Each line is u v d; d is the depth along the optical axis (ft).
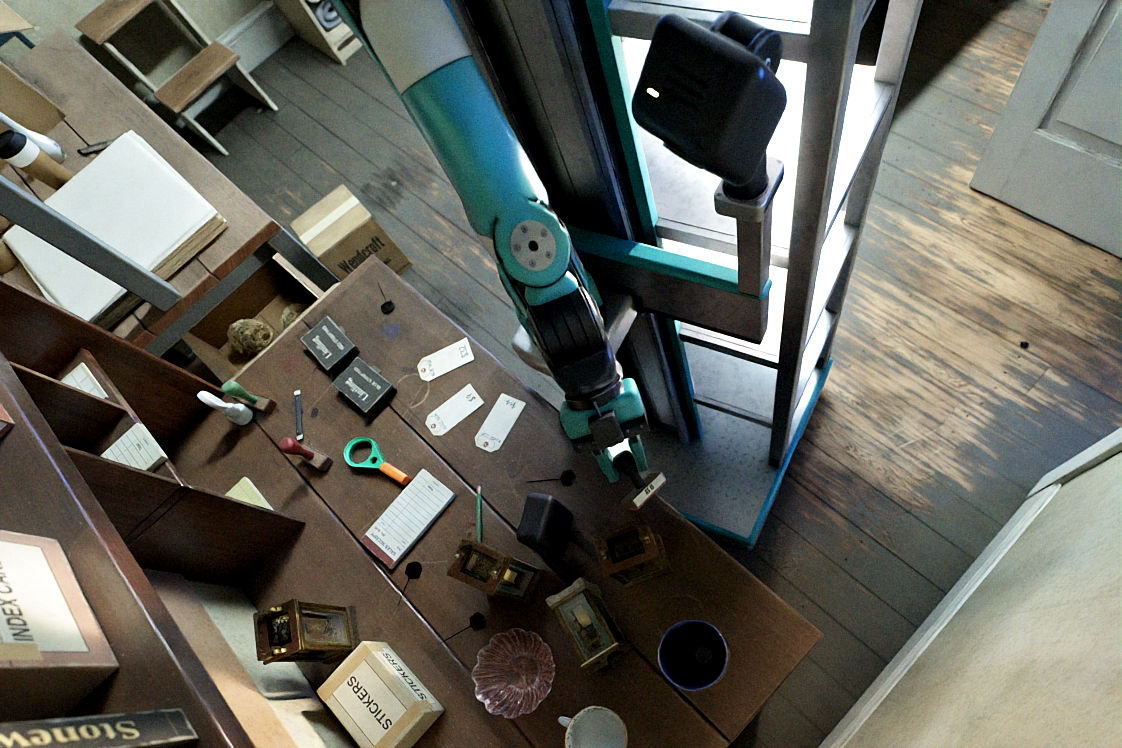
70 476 1.575
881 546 4.800
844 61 1.492
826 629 4.670
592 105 1.872
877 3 6.734
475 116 1.349
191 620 2.318
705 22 1.553
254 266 3.296
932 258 5.561
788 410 3.590
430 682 2.517
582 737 2.257
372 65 8.009
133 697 1.298
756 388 4.014
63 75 3.978
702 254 3.402
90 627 1.346
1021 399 4.984
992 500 4.762
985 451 4.897
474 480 2.797
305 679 2.633
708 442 4.850
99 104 3.789
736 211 1.748
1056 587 2.771
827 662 4.591
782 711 4.535
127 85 7.654
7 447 1.613
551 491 2.707
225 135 8.086
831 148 1.747
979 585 4.095
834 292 3.897
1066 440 4.811
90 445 2.399
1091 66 4.268
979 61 6.210
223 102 8.339
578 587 2.260
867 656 4.554
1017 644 2.651
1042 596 2.842
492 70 1.935
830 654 4.606
